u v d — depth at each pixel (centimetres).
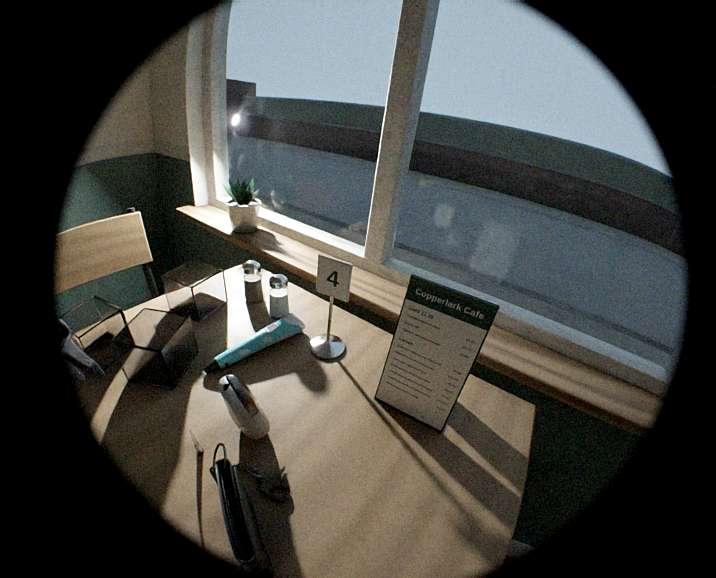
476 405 41.6
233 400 26.9
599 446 46.8
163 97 79.8
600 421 45.3
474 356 32.3
